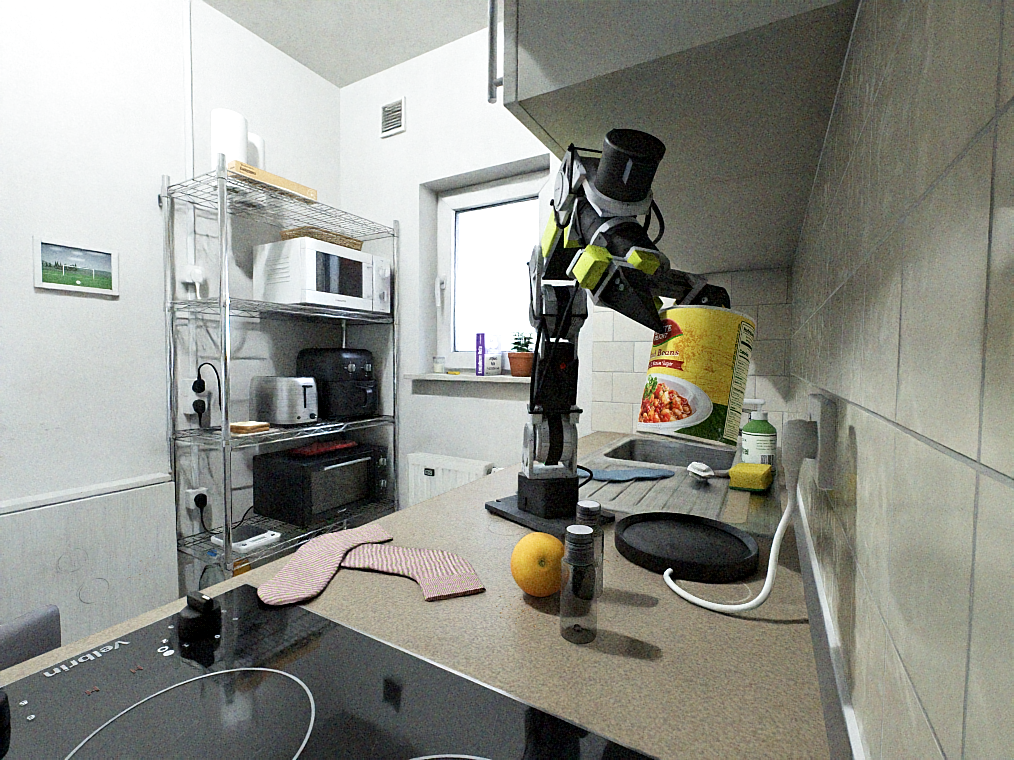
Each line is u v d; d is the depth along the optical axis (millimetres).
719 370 337
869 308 288
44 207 1362
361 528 677
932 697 163
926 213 186
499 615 459
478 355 1869
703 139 582
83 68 1429
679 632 433
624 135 427
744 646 413
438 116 1975
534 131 570
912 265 203
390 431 2173
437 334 2178
